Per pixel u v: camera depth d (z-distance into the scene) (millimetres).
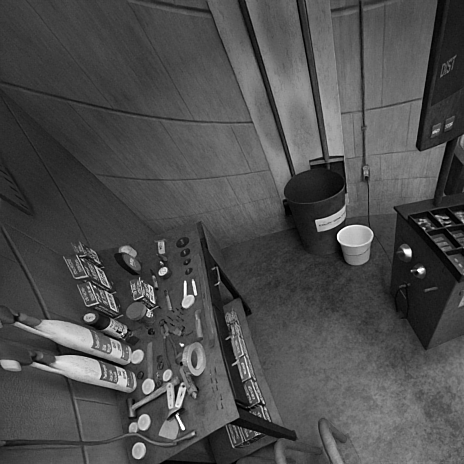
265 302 1938
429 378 1797
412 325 1835
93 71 1229
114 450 792
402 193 1889
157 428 839
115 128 1343
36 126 1341
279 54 1166
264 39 1142
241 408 1017
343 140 1429
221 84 1224
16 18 1174
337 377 1806
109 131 1353
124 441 846
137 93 1256
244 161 1450
